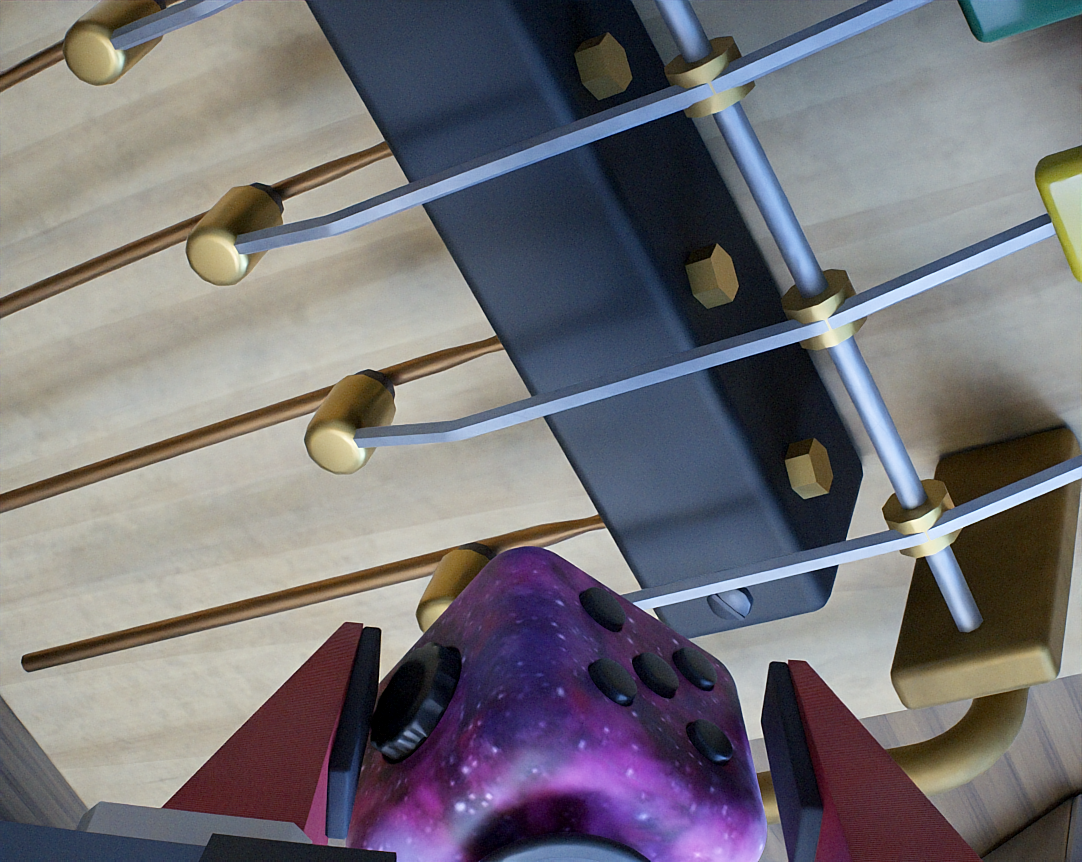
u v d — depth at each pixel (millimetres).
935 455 300
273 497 347
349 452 275
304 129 299
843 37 215
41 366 346
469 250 258
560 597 186
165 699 391
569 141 227
